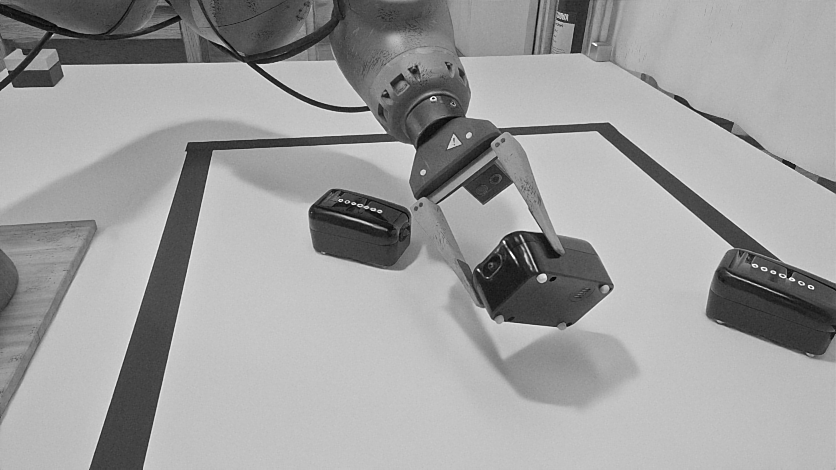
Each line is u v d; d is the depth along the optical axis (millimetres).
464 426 494
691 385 541
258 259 694
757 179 909
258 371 542
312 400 514
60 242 688
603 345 583
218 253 702
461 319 611
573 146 1002
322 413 502
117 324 592
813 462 476
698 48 1173
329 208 679
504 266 477
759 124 1033
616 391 532
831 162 905
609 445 482
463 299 639
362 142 994
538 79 1317
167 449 469
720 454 479
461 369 550
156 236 731
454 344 578
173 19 773
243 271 673
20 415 495
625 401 523
